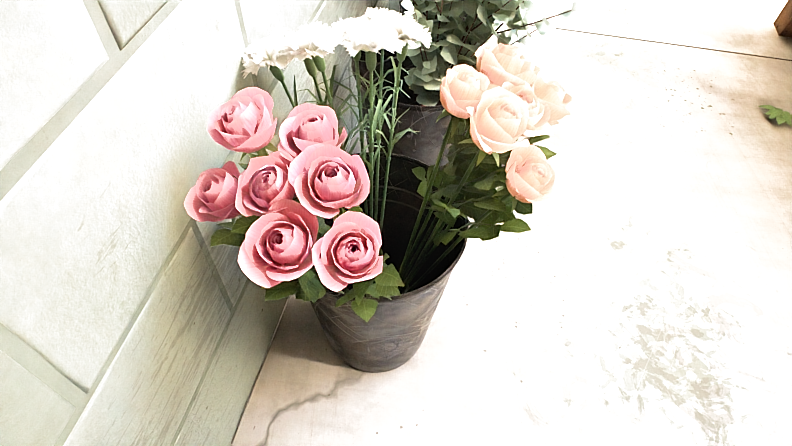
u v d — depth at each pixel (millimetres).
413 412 832
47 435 397
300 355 887
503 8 767
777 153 1235
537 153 531
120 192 428
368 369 854
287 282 492
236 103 462
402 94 1077
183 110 498
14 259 337
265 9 639
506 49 532
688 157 1218
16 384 357
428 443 803
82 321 411
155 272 502
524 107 490
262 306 825
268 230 438
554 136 1252
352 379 863
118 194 426
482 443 805
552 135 1254
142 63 427
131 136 429
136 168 443
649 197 1136
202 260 594
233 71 585
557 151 1219
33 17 319
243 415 823
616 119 1298
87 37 365
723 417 840
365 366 842
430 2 809
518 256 1028
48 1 327
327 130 463
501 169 545
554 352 903
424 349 900
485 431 816
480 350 901
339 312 665
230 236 509
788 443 817
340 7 948
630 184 1159
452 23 831
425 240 764
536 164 514
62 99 353
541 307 958
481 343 910
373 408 834
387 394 849
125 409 494
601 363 892
